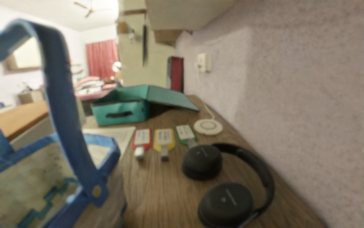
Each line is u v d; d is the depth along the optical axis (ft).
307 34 0.393
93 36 13.855
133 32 4.597
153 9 1.042
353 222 0.197
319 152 0.401
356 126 0.246
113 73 16.458
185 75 3.507
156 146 0.965
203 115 1.539
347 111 0.278
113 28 14.123
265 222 0.378
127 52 4.911
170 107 1.827
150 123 1.364
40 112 1.217
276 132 0.707
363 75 0.211
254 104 0.925
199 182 0.652
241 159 0.759
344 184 0.264
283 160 0.636
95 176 0.242
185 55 3.241
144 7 4.230
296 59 0.496
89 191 0.212
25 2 3.923
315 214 0.354
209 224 0.379
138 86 2.127
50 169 0.442
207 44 1.709
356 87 0.239
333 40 0.286
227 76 1.305
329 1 0.247
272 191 0.430
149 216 0.458
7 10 3.572
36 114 1.145
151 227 0.408
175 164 0.797
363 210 0.180
